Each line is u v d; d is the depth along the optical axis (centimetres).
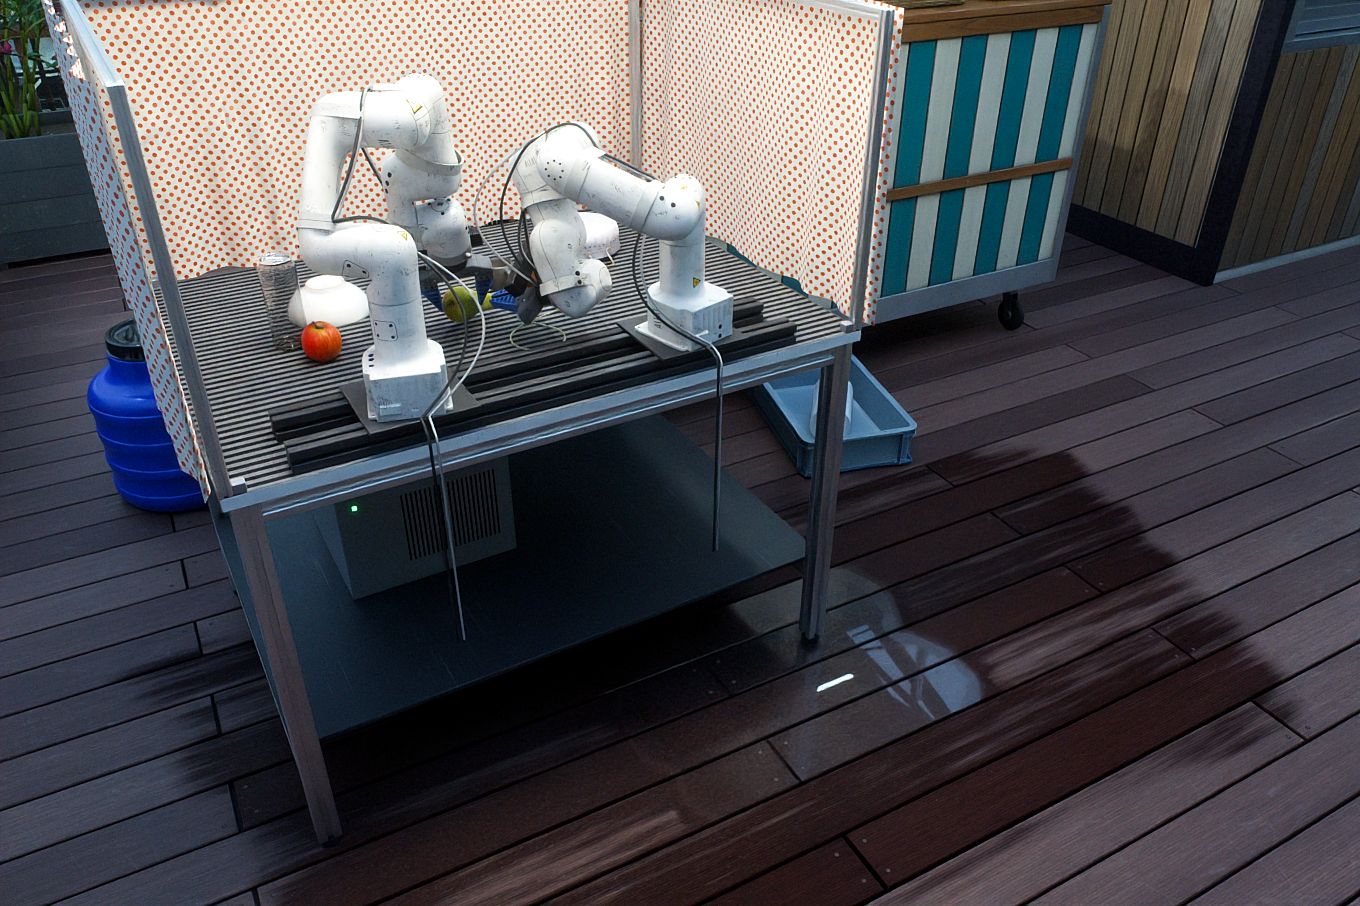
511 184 250.1
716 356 179.4
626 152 262.8
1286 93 395.0
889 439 304.8
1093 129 457.2
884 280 341.1
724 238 242.1
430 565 224.6
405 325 157.5
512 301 192.6
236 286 217.6
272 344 194.0
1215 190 413.3
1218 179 411.0
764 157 217.5
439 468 167.9
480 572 227.0
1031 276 373.7
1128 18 428.5
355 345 193.9
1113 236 461.5
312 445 155.4
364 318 204.3
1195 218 424.1
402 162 167.0
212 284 218.4
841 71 189.8
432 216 173.7
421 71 227.3
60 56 175.1
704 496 252.9
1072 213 478.4
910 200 330.4
